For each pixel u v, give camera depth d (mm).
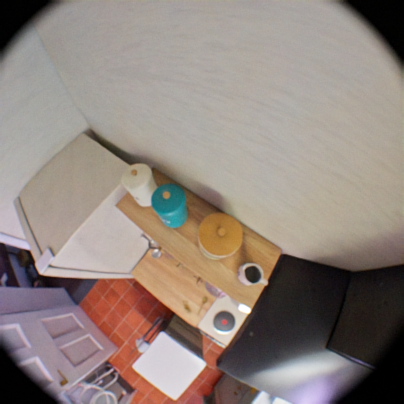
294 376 269
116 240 807
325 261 394
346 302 284
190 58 207
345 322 247
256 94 199
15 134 497
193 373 829
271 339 343
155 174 669
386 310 169
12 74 349
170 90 289
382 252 219
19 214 554
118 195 648
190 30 166
